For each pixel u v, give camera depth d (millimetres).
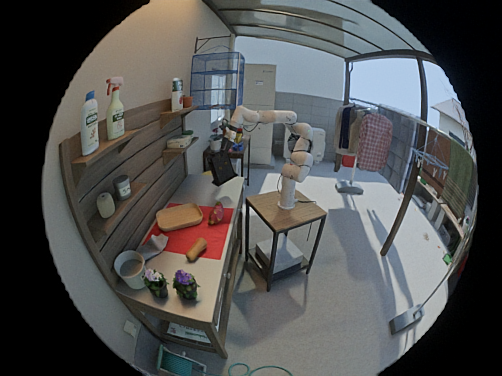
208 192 1426
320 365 907
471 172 467
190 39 1228
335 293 1568
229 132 1237
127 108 758
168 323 1029
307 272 1771
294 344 1131
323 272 1806
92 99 376
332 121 4144
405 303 1266
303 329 1258
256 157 3840
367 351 912
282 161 4314
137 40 583
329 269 1837
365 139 1976
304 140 1342
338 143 2811
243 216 2572
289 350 1081
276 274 1614
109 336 406
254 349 1092
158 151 1125
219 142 2217
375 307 1344
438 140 1226
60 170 349
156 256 858
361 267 1826
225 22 1927
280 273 1625
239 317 1359
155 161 1107
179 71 1245
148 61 796
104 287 576
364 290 1553
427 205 2685
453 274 1187
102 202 524
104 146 499
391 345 849
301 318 1358
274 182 3437
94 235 519
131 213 865
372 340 1011
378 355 807
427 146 1449
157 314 673
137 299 612
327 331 1214
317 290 1615
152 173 1078
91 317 345
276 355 1042
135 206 905
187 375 635
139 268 699
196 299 688
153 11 509
